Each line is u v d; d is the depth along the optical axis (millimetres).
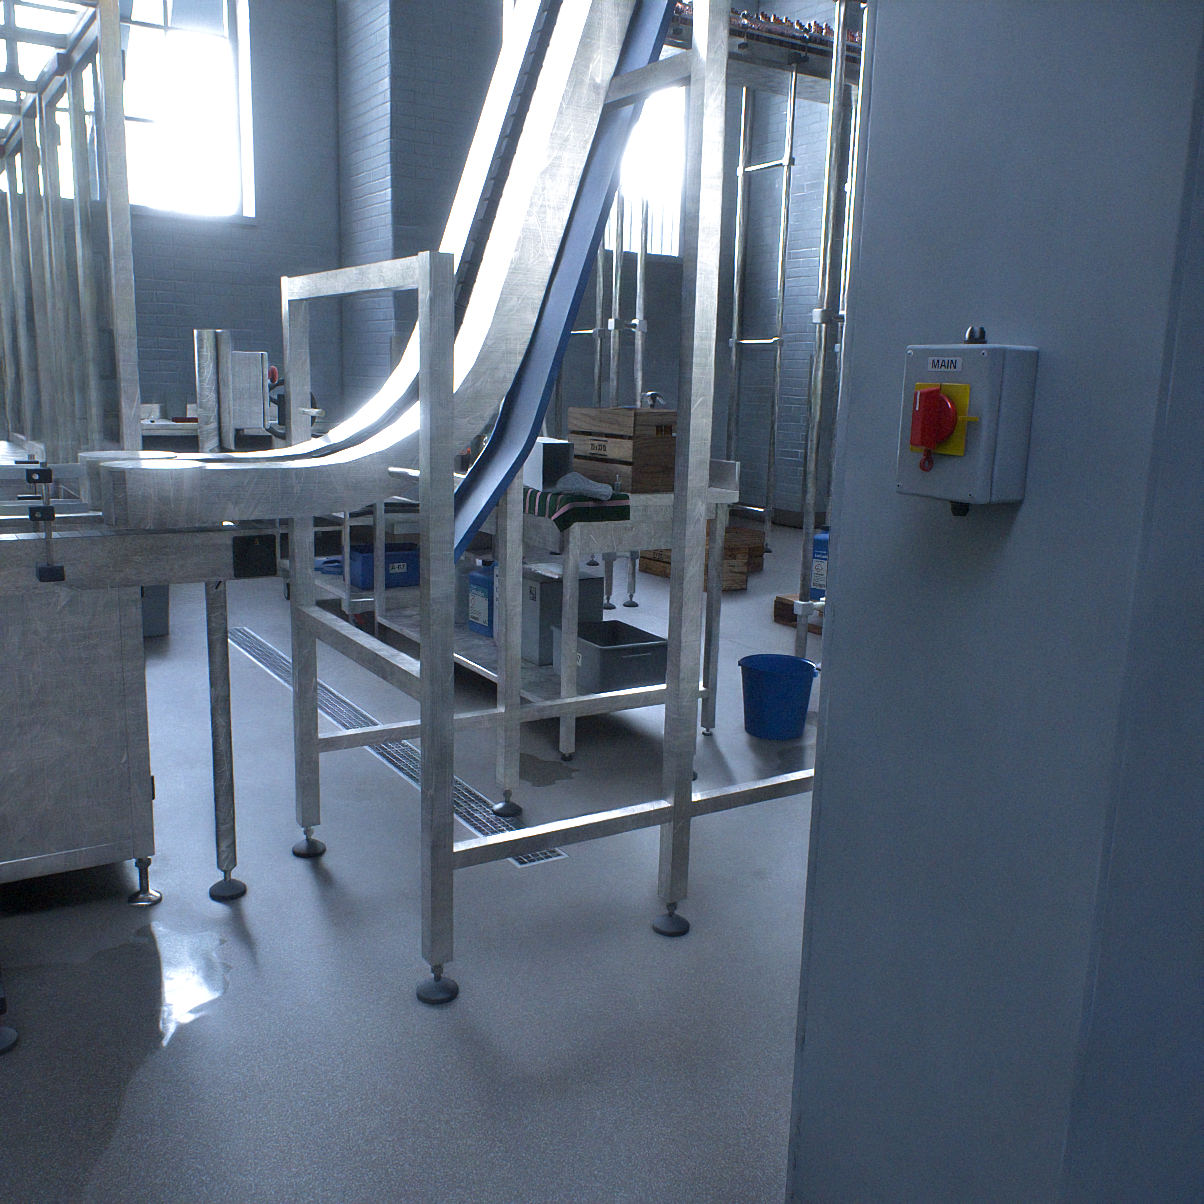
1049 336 1098
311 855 3084
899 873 1325
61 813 2652
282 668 5001
